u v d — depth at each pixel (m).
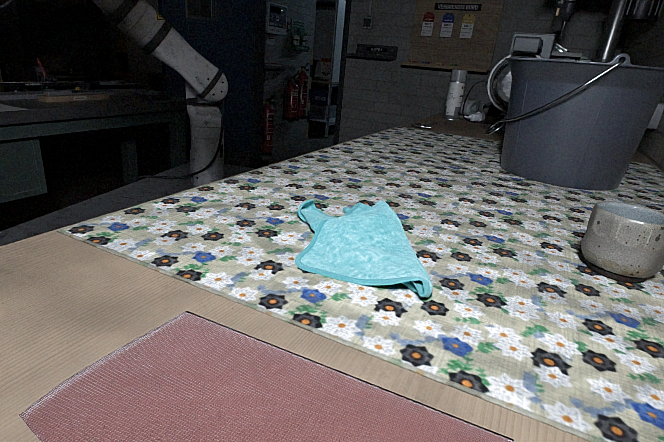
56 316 0.313
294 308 0.347
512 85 0.874
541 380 0.290
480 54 2.723
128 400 0.243
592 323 0.364
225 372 0.271
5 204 2.816
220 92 1.117
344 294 0.374
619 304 0.399
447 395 0.271
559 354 0.319
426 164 0.905
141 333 0.303
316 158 0.871
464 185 0.766
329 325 0.329
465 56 2.767
